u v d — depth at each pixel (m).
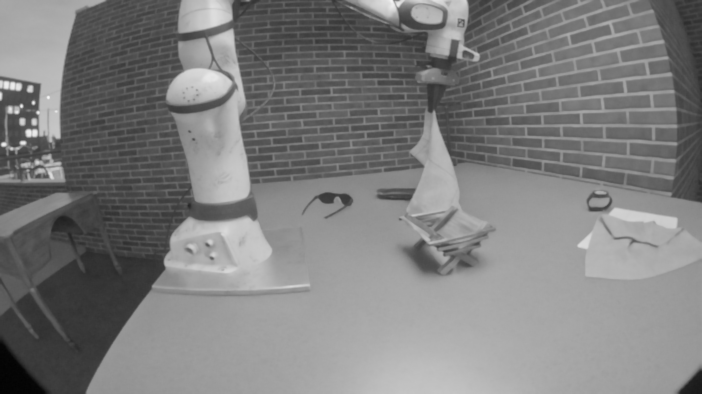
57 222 0.822
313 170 1.841
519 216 0.575
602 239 0.348
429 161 0.644
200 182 0.377
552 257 0.349
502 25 1.152
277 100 1.752
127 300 0.925
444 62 0.575
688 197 0.637
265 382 0.151
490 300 0.279
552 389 0.091
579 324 0.170
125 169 1.490
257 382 0.149
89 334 0.464
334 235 0.580
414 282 0.359
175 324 0.217
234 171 0.403
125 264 1.359
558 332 0.173
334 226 0.640
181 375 0.128
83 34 1.242
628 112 0.587
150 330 0.187
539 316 0.215
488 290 0.304
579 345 0.136
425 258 0.437
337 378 0.167
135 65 1.455
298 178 1.820
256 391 0.135
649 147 0.510
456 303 0.288
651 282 0.165
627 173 0.605
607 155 0.696
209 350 0.185
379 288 0.351
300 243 0.508
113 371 0.080
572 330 0.166
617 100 0.627
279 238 0.534
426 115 0.671
